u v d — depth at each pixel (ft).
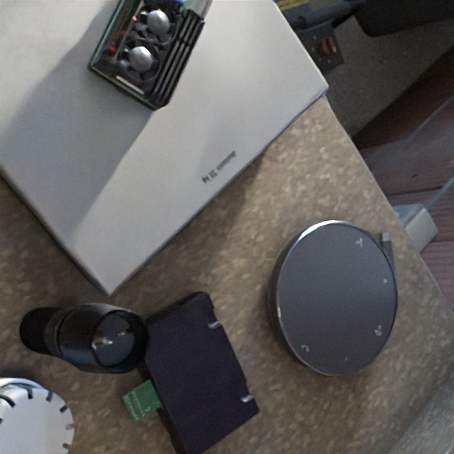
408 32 6.393
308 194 2.237
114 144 1.784
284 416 2.147
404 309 2.396
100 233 1.753
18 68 1.682
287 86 2.043
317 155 2.262
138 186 1.808
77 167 1.735
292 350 2.093
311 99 2.080
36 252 1.824
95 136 1.762
